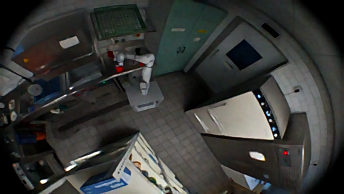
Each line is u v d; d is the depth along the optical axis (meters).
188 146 2.023
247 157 1.037
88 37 0.571
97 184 0.215
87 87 1.118
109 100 1.903
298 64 0.536
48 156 0.880
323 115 0.402
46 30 0.275
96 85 1.203
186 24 0.913
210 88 2.372
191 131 2.159
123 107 1.944
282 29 0.455
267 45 0.828
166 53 1.474
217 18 0.890
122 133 1.770
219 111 1.203
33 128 0.882
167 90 2.334
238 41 1.146
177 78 2.522
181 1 0.527
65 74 1.033
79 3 0.340
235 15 0.744
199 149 2.060
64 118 1.467
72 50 0.512
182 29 0.995
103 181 0.230
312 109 0.533
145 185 0.355
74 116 1.563
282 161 0.538
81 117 1.612
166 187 0.601
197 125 1.967
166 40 1.133
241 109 0.887
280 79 0.818
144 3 0.705
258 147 0.825
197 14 0.762
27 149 0.664
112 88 1.576
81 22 0.384
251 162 0.985
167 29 0.917
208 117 1.488
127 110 1.948
